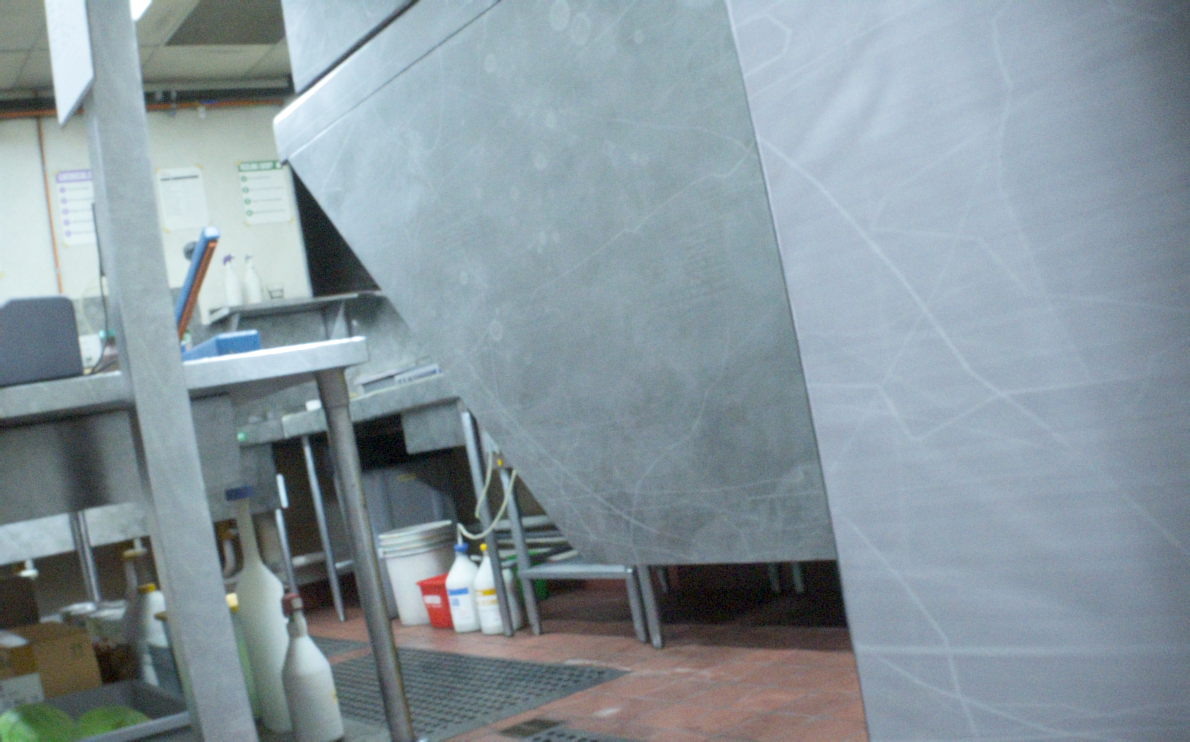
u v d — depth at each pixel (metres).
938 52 0.104
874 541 0.117
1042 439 0.100
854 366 0.116
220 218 6.002
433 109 0.376
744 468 0.285
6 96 5.415
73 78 1.676
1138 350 0.092
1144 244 0.090
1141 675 0.094
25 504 1.807
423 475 5.217
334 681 3.806
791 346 0.269
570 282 0.331
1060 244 0.097
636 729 2.642
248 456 5.243
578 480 0.339
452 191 0.373
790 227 0.121
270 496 5.277
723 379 0.287
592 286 0.323
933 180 0.106
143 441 1.646
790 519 0.275
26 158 5.442
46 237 5.455
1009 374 0.102
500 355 0.363
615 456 0.324
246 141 6.144
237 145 6.111
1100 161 0.093
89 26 1.591
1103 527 0.096
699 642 3.433
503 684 3.324
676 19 0.284
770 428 0.277
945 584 0.110
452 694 3.311
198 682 1.634
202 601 1.658
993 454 0.105
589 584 4.896
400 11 0.387
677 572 4.442
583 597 4.688
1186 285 0.088
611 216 0.313
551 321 0.340
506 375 0.362
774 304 0.271
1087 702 0.099
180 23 5.169
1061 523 0.100
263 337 6.049
